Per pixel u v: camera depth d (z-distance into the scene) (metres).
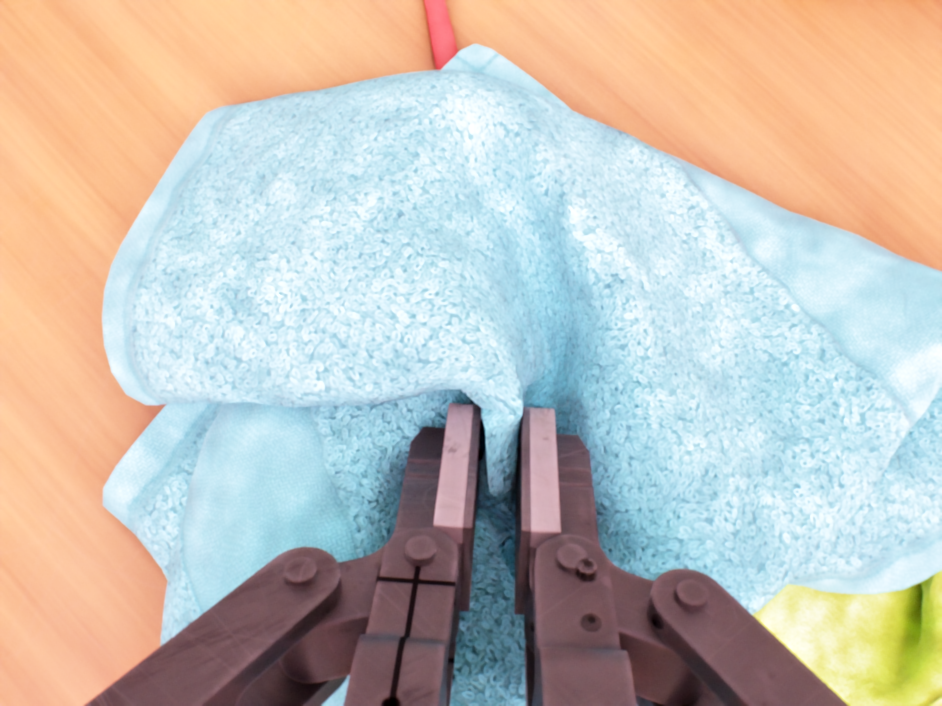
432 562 0.127
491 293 0.163
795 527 0.158
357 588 0.128
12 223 0.213
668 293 0.177
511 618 0.150
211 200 0.184
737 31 0.241
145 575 0.195
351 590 0.128
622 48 0.237
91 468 0.200
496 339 0.154
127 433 0.203
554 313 0.185
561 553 0.127
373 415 0.166
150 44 0.228
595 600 0.121
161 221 0.186
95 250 0.213
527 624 0.135
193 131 0.207
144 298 0.172
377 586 0.122
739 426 0.168
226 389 0.164
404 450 0.167
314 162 0.174
